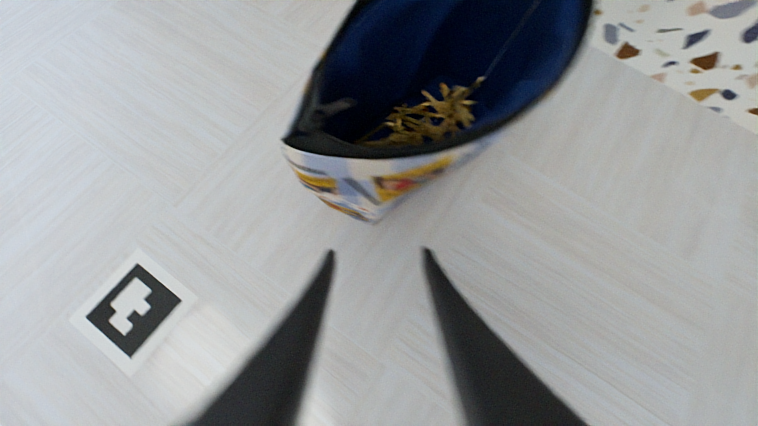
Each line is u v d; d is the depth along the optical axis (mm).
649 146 263
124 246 211
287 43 275
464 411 68
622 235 236
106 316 196
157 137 238
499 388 63
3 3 271
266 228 221
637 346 210
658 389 202
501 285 218
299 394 70
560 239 232
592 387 200
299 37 278
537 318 212
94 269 205
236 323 200
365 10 144
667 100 281
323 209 228
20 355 186
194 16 278
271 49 272
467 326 82
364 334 202
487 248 226
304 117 107
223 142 240
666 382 204
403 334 204
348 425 185
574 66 287
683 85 279
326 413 187
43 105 241
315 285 103
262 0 289
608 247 232
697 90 275
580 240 232
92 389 183
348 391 191
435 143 112
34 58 254
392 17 164
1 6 270
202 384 188
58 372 185
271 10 286
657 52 270
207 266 210
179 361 191
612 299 219
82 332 192
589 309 216
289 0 291
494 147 253
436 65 243
